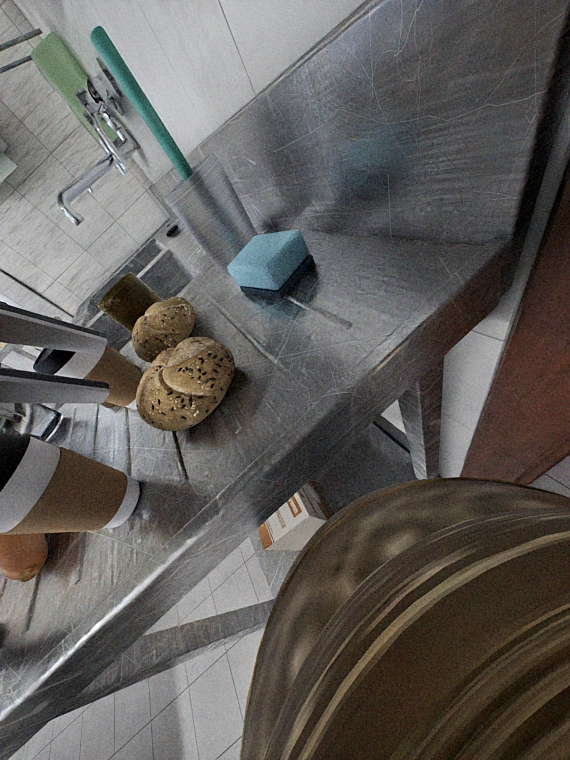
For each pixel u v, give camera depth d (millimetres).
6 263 996
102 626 162
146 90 461
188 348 210
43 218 979
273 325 253
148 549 183
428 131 149
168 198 305
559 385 216
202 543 166
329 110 187
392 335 161
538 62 102
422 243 203
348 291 220
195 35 270
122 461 266
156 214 1142
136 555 186
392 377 170
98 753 924
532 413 266
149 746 853
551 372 213
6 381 126
